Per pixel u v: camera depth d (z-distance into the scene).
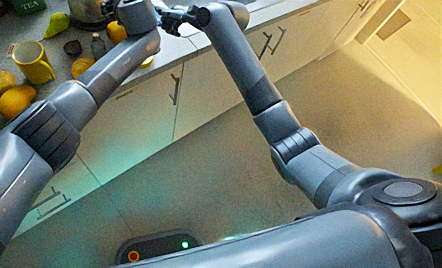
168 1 1.164
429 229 0.181
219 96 1.396
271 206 1.608
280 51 1.409
